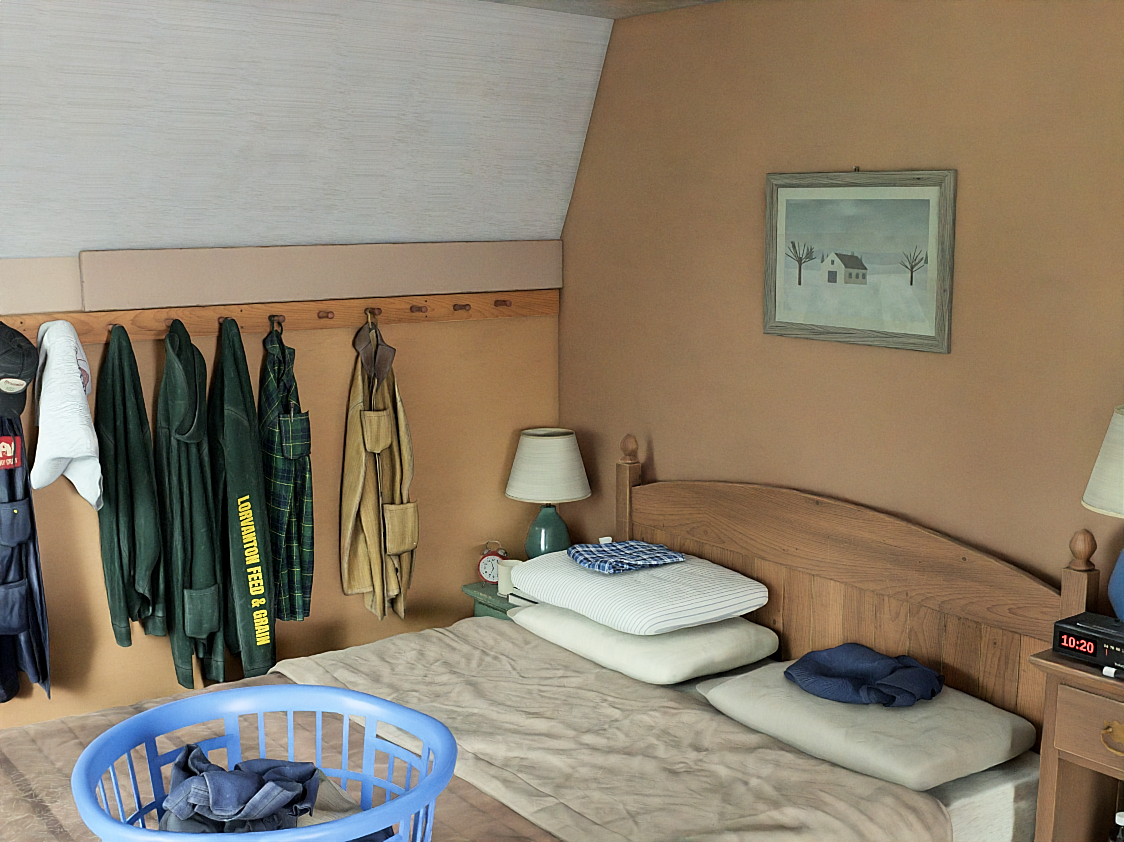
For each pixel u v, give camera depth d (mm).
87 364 3532
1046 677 2703
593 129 4269
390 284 4082
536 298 4427
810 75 3525
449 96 3875
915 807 2645
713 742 2973
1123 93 2827
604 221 4270
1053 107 2964
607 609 3439
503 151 4120
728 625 3555
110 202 3466
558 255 4446
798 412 3678
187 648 3682
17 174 3256
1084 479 2994
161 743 2994
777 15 3596
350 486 4027
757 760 2865
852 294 3471
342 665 3427
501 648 3602
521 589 3779
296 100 3567
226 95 3432
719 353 3906
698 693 3384
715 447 3958
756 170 3716
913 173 3268
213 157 3543
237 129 3521
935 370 3296
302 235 3888
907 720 2871
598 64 4185
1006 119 3064
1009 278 3101
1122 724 2561
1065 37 2923
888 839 2544
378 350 4033
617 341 4275
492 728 3072
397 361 4164
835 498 3600
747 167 3743
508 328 4398
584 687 3324
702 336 3957
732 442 3898
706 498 3817
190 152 3484
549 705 3212
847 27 3409
